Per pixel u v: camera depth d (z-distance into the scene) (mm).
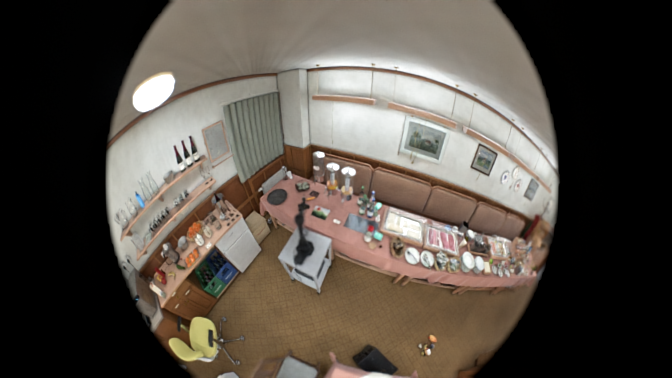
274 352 837
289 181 2426
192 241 1061
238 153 1808
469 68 406
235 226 1493
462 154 1504
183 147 929
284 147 2818
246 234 1697
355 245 1489
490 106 897
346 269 1923
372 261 1481
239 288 1465
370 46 725
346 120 2222
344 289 1667
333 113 2260
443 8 123
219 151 1527
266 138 2259
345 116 2194
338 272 1885
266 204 2018
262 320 1174
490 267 776
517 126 623
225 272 1443
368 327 1193
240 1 143
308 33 537
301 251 1360
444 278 1091
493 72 237
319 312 1390
